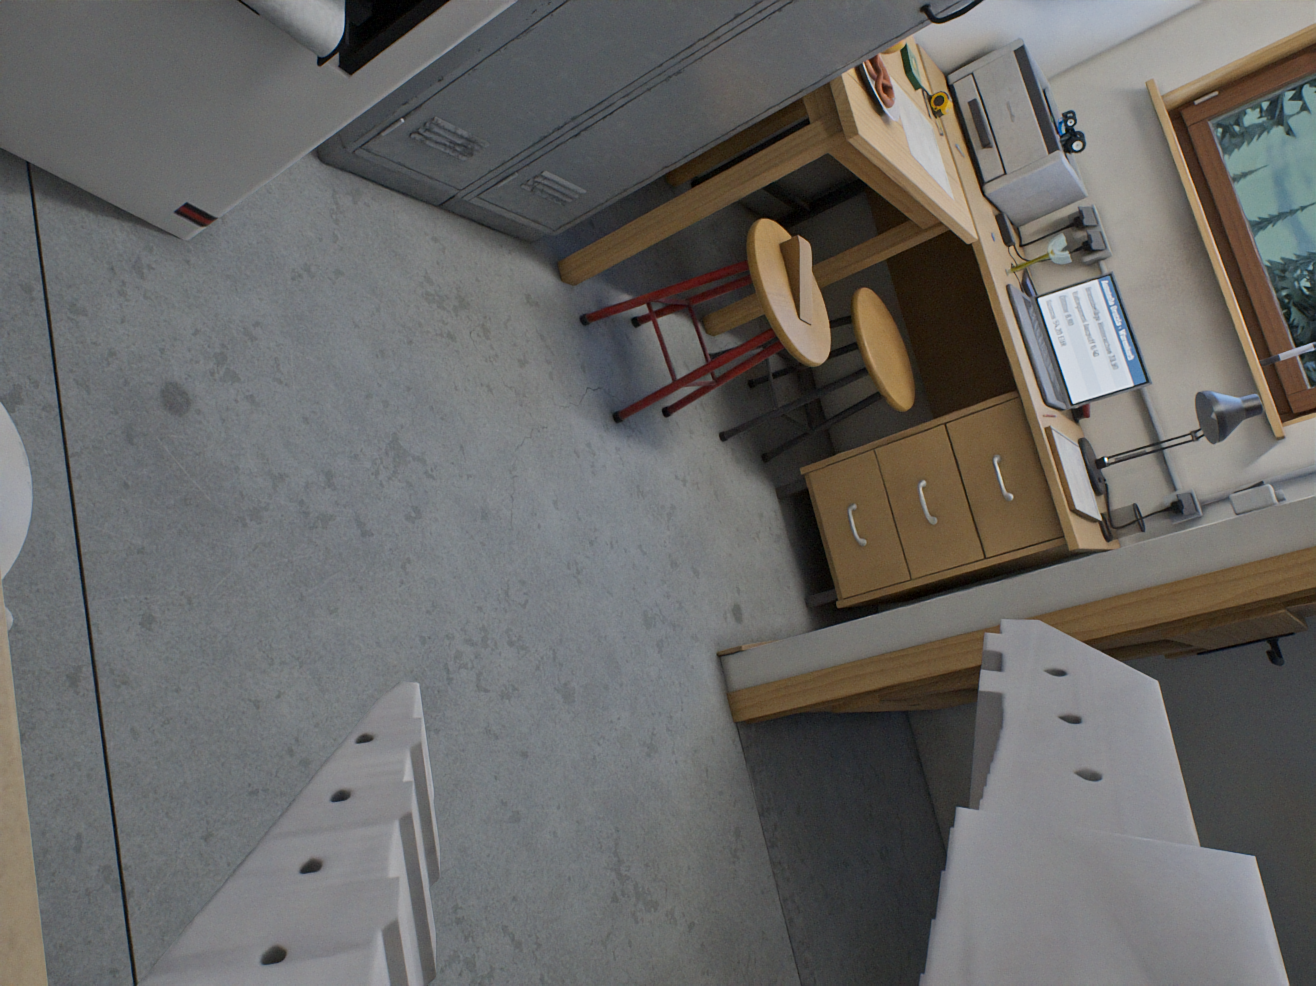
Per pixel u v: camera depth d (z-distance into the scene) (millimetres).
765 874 2383
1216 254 2891
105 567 1325
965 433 2742
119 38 1244
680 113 1986
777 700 2410
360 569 1670
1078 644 114
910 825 3128
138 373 1448
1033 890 61
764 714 2426
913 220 2589
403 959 79
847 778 2876
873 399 2846
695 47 1800
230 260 1643
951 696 2849
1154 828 81
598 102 1890
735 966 2180
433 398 1940
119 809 1249
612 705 2105
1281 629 2436
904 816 3112
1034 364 2744
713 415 2875
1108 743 94
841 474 2922
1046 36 2982
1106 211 3114
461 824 1682
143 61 1277
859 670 2307
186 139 1398
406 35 1279
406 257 1999
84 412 1365
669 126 2021
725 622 2583
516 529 2023
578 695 2025
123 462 1389
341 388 1756
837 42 1883
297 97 1351
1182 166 2945
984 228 2798
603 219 2695
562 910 1812
